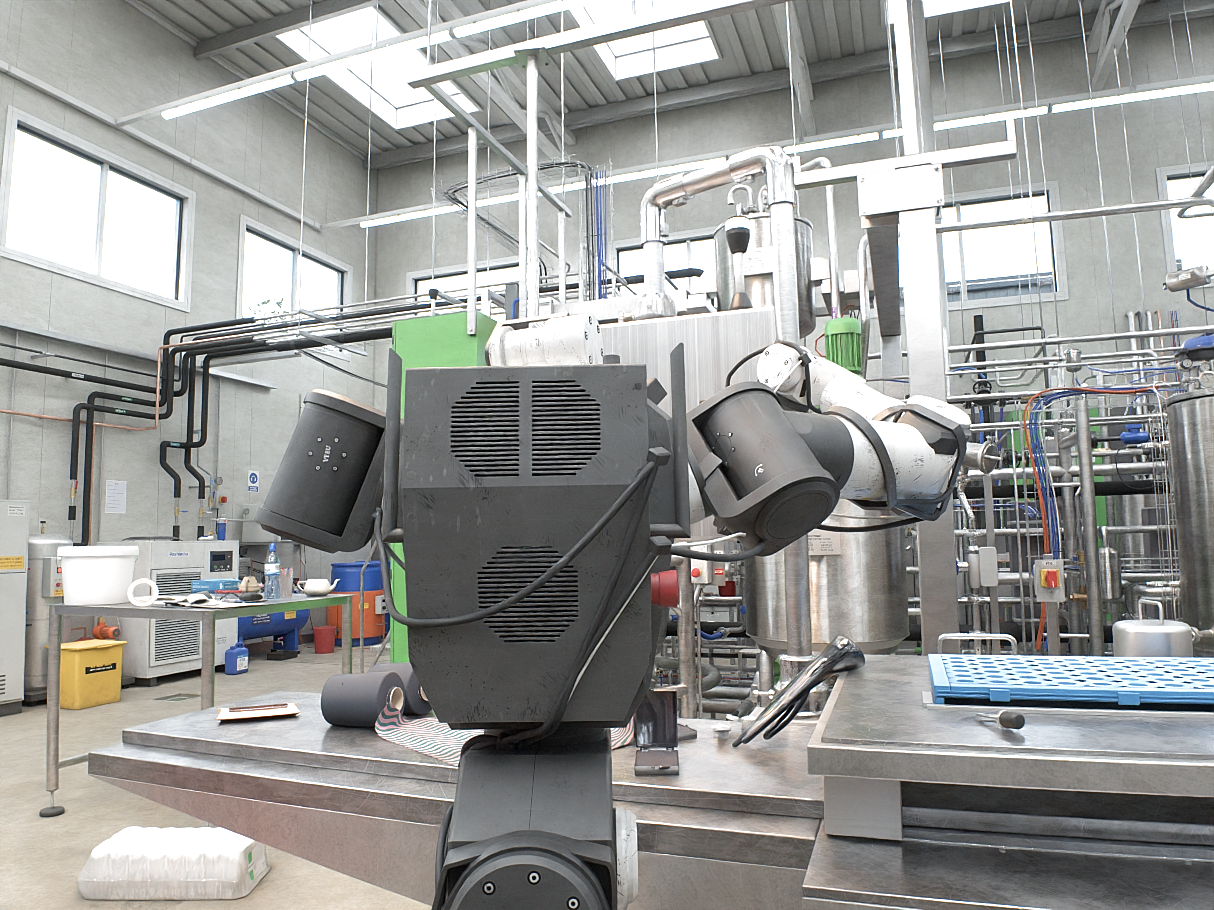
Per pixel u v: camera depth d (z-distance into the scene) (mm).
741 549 4626
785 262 1659
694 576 3437
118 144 7368
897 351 4824
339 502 802
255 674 7276
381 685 1457
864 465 849
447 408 655
